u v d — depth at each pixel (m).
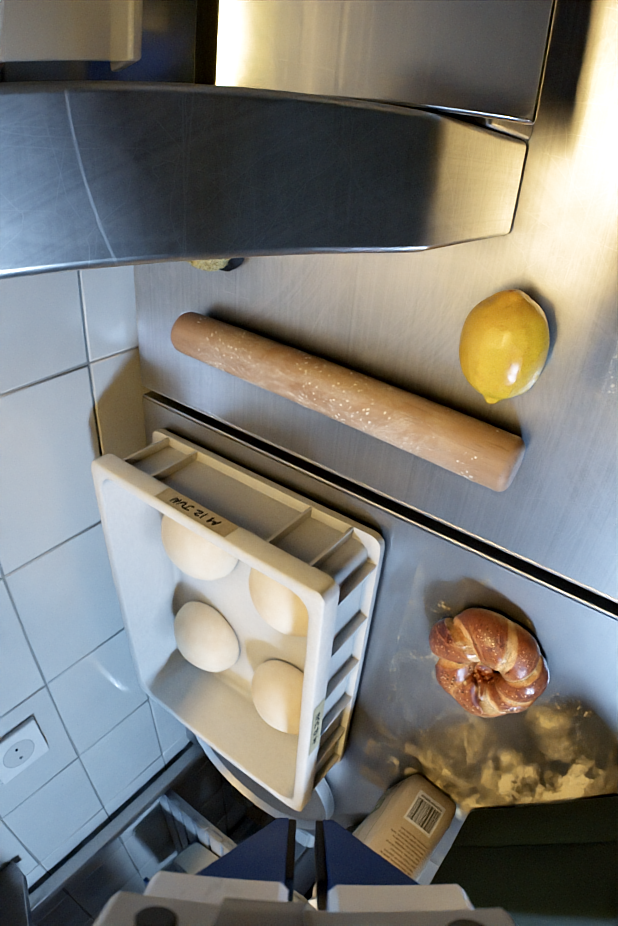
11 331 0.456
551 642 0.412
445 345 0.367
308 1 0.172
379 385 0.386
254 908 0.065
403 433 0.370
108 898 1.020
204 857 0.958
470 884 0.445
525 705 0.424
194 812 0.957
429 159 0.195
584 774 0.444
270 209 0.176
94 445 0.591
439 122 0.189
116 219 0.154
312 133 0.168
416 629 0.498
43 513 0.564
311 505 0.495
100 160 0.142
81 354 0.531
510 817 0.495
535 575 0.400
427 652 0.502
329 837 0.116
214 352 0.450
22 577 0.568
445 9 0.167
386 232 0.203
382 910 0.076
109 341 0.555
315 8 0.173
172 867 1.253
